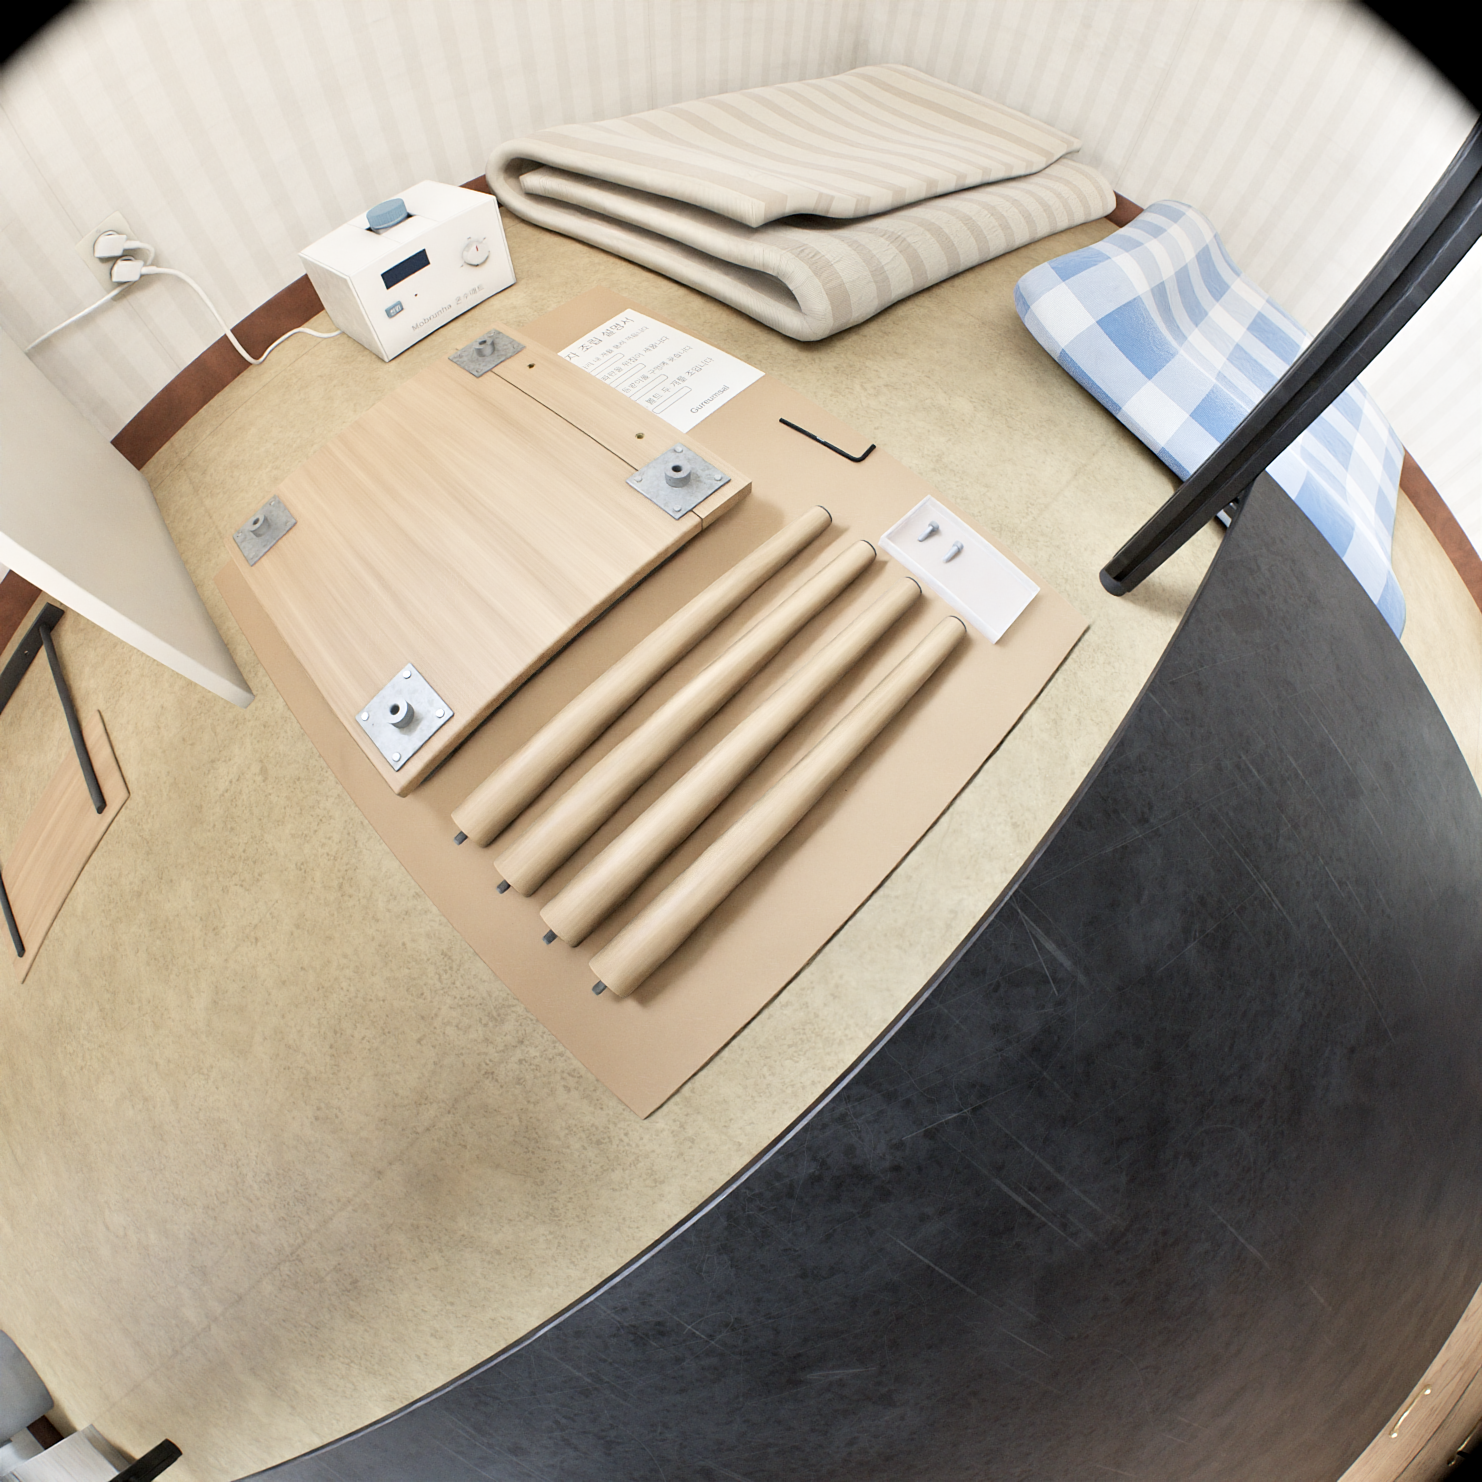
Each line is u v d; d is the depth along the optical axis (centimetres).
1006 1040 25.2
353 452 52.7
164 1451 24.0
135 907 47.0
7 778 49.5
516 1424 19.7
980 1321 21.7
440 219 49.8
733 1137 44.8
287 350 64.7
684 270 61.5
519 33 41.9
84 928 46.0
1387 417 60.9
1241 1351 19.2
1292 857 27.1
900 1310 22.0
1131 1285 21.7
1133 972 25.8
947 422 60.7
